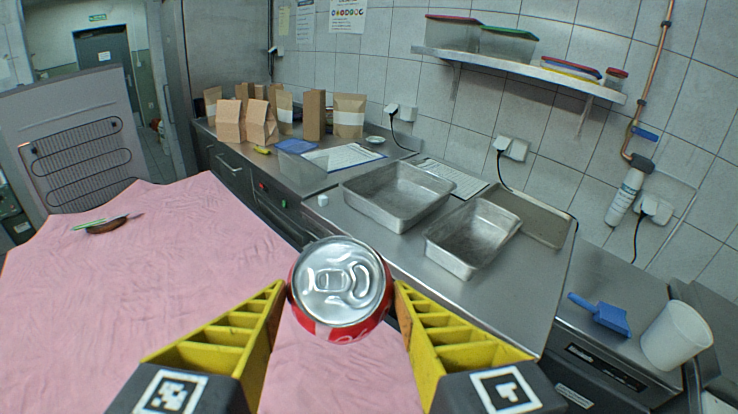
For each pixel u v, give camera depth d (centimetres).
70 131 71.3
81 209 84.4
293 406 39.7
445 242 71.3
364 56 132.1
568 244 74.1
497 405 6.5
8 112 49.4
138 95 394.9
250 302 11.9
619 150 71.4
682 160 56.6
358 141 133.6
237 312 10.9
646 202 64.5
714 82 42.0
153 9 151.4
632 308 58.6
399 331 55.1
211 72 157.5
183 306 53.3
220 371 8.6
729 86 38.9
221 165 144.9
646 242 72.4
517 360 8.6
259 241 75.4
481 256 67.3
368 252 15.1
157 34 164.6
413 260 64.8
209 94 136.5
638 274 71.0
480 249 69.7
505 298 55.6
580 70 58.5
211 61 153.8
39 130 61.1
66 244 61.4
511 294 56.6
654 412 41.9
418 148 128.3
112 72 76.1
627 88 62.6
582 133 78.8
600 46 63.5
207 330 9.4
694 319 40.8
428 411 8.4
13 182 91.4
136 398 5.5
